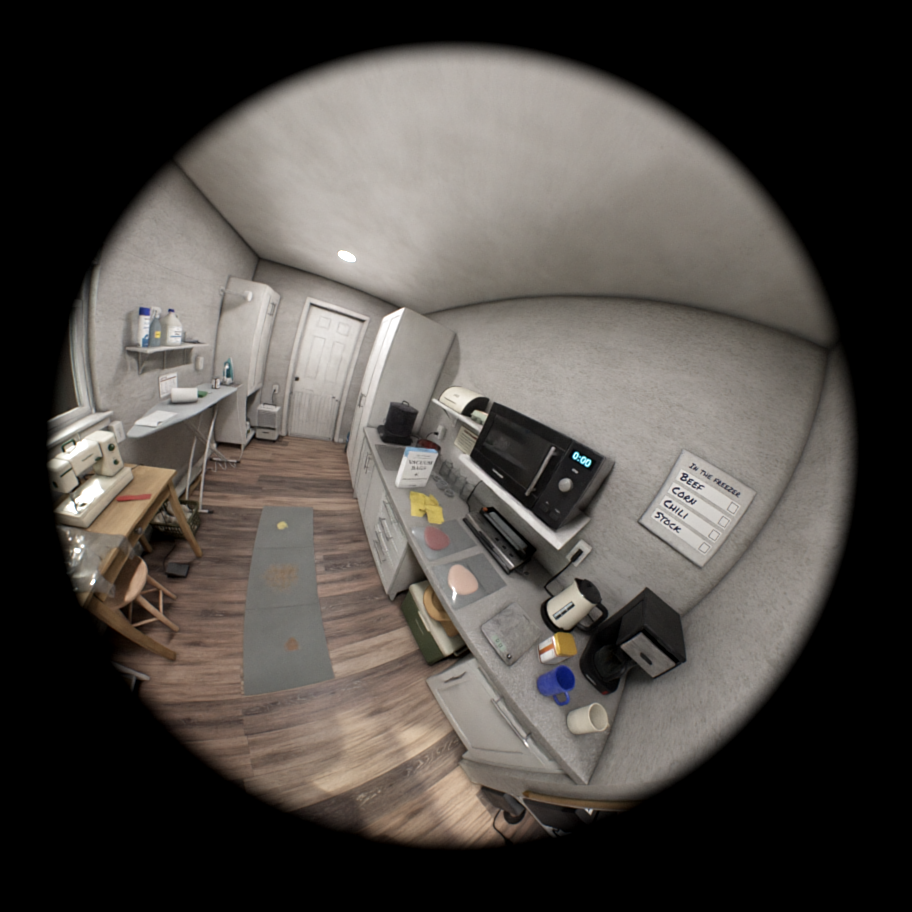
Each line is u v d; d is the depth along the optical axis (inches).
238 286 39.47
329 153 9.90
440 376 76.80
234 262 33.86
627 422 27.13
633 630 12.78
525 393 45.19
